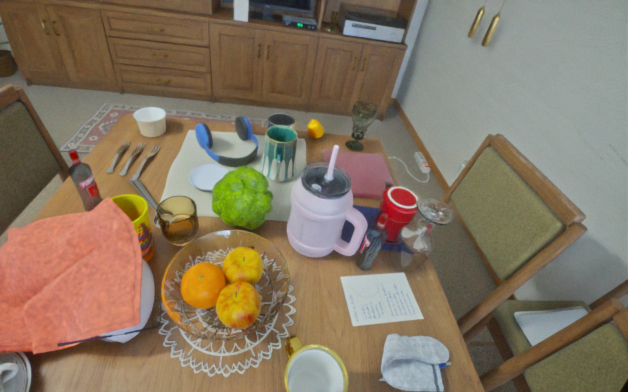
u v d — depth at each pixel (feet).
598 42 3.865
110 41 7.616
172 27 7.500
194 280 1.602
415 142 8.865
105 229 1.638
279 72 8.391
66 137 6.771
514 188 2.503
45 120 7.151
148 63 8.031
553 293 4.272
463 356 1.785
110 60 7.919
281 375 1.577
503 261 2.509
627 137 3.465
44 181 2.561
